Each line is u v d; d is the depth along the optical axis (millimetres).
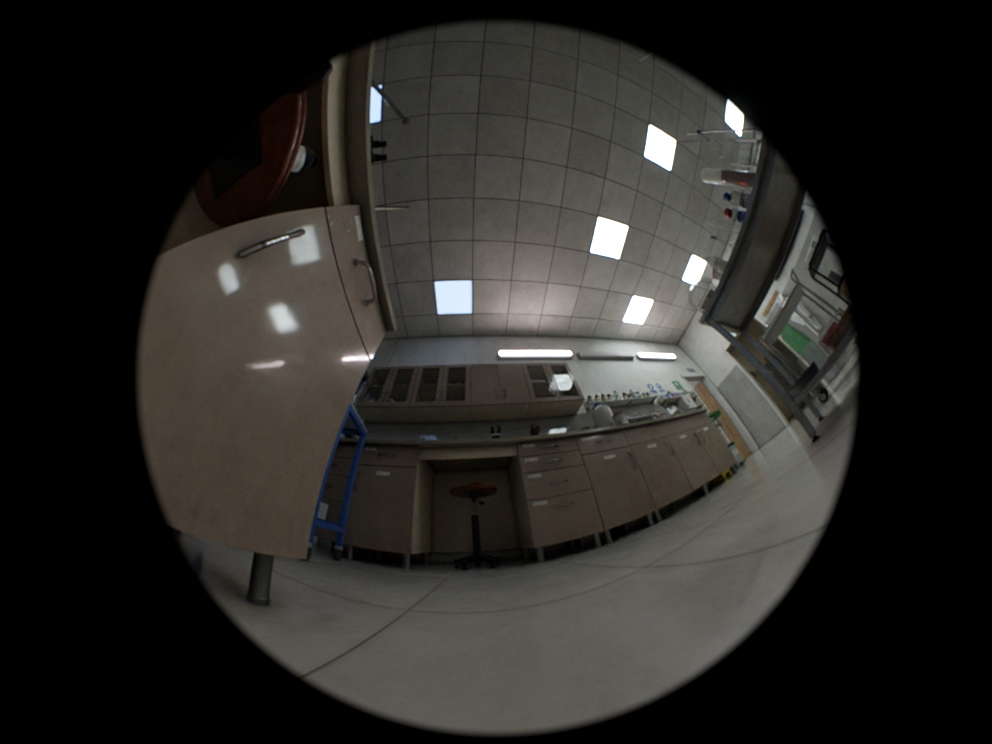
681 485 1200
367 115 196
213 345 100
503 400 2175
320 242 274
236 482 113
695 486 1170
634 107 912
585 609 210
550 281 3000
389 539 930
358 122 201
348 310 424
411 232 2254
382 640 118
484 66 674
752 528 157
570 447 1501
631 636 92
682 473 1277
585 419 2428
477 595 400
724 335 657
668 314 3543
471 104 1097
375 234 453
